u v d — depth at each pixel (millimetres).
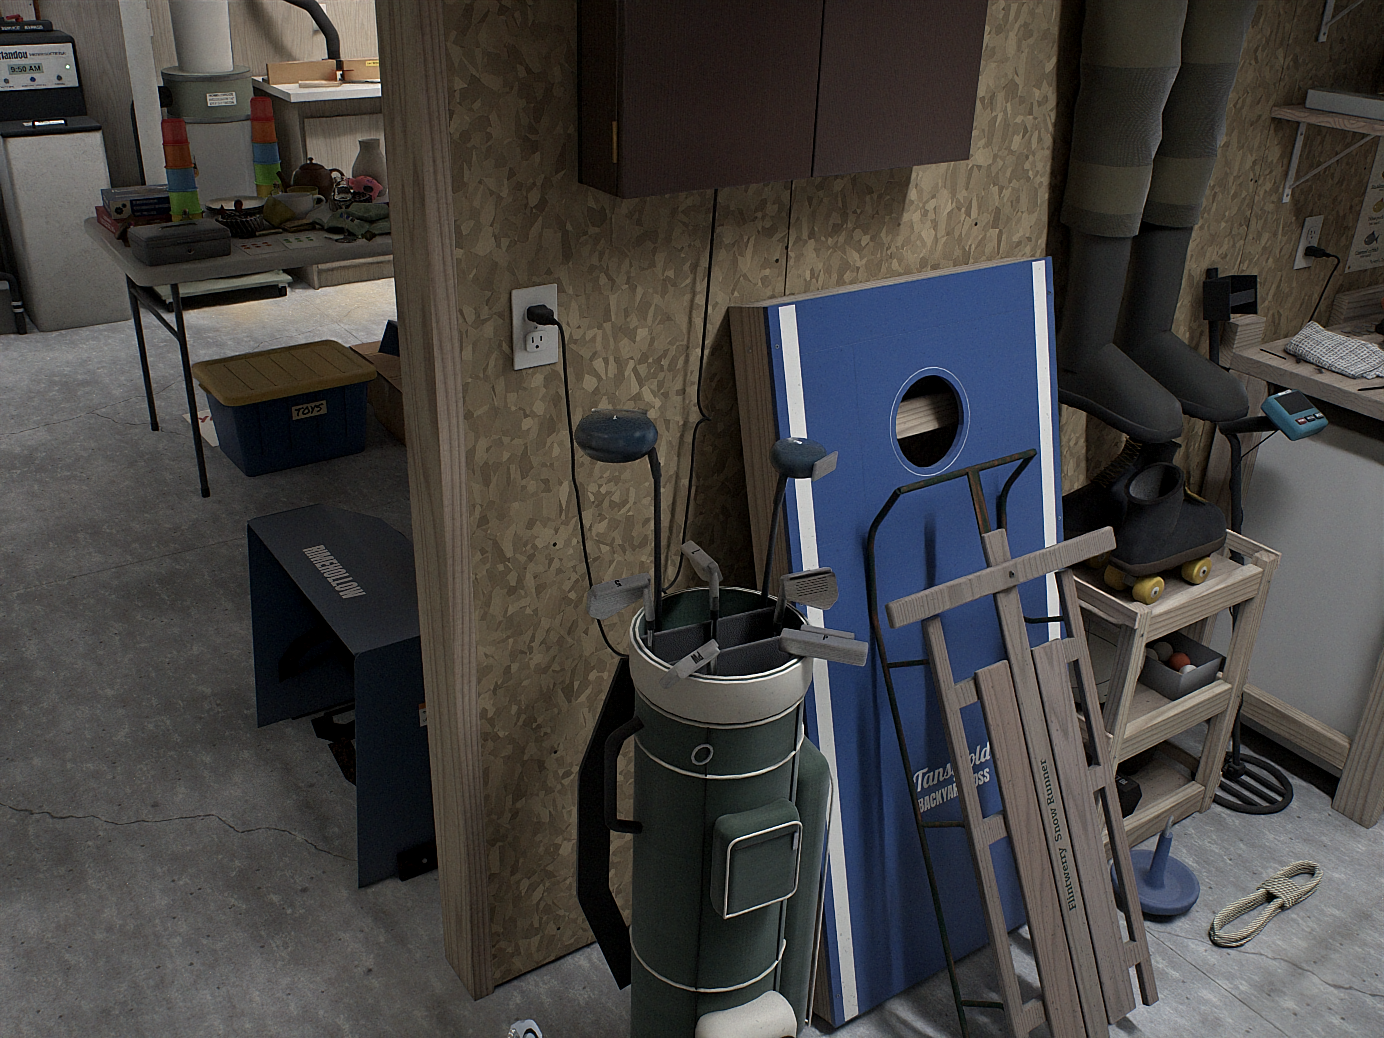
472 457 1799
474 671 1948
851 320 1958
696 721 1630
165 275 3608
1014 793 2002
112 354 5135
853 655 1617
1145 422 2213
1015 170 2189
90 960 2287
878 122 1824
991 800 2305
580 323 1813
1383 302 2847
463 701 1958
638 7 1543
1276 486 2782
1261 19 2406
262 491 4042
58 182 5156
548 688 2048
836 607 2029
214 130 5945
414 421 1818
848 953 2162
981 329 2113
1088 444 2621
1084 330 2294
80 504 3922
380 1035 2162
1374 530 2618
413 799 2448
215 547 3700
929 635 1947
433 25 1529
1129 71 2067
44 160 5096
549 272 1753
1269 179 2620
